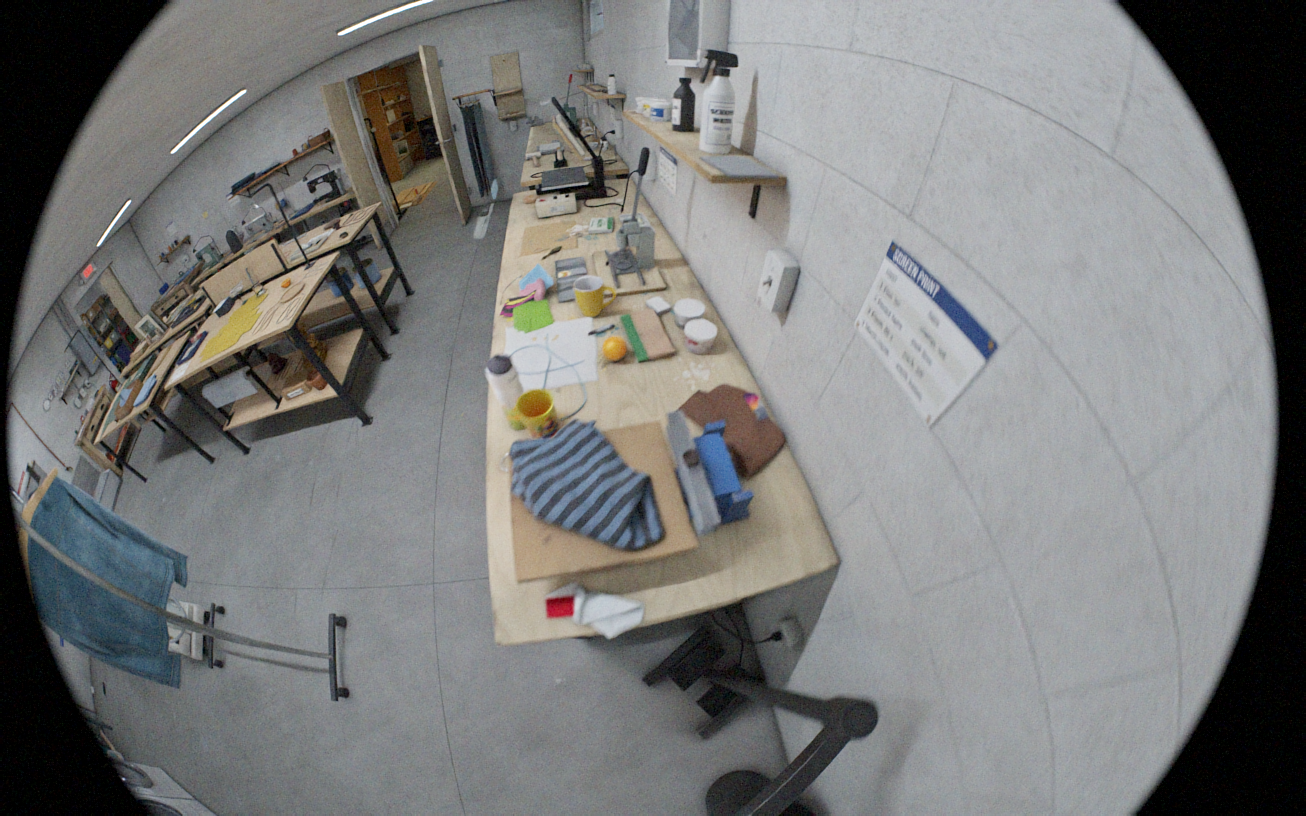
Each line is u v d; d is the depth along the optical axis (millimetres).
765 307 813
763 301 740
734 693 1096
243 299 1435
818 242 562
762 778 856
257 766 595
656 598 634
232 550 1317
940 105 233
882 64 272
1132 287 107
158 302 2082
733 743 1028
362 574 1376
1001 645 269
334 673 1004
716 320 1089
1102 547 156
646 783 940
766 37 446
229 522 1420
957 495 368
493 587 638
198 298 1534
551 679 1187
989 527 315
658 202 1482
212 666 802
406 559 1443
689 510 725
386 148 4676
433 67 2132
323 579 1331
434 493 1650
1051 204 165
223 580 1191
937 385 383
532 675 1192
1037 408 242
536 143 2479
